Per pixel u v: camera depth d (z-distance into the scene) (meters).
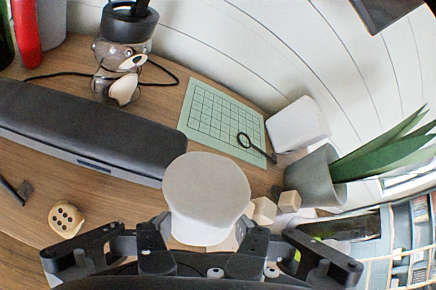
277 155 0.448
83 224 0.200
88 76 0.258
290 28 0.249
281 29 0.259
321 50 0.268
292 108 0.370
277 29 0.262
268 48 0.314
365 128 0.437
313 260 0.059
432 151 0.088
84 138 0.175
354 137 0.504
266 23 0.256
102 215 0.217
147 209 0.251
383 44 0.154
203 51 0.357
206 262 0.062
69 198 0.200
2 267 0.341
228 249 0.242
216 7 0.245
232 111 0.407
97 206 0.217
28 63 0.179
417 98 0.189
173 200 0.123
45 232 0.167
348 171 0.280
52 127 0.157
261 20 0.253
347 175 0.284
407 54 0.117
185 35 0.319
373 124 0.401
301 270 0.065
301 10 0.199
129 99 0.263
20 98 0.137
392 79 0.215
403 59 0.139
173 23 0.291
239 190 0.129
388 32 0.117
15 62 0.178
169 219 0.136
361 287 1.038
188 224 0.132
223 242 0.242
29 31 0.125
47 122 0.155
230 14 0.256
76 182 0.211
